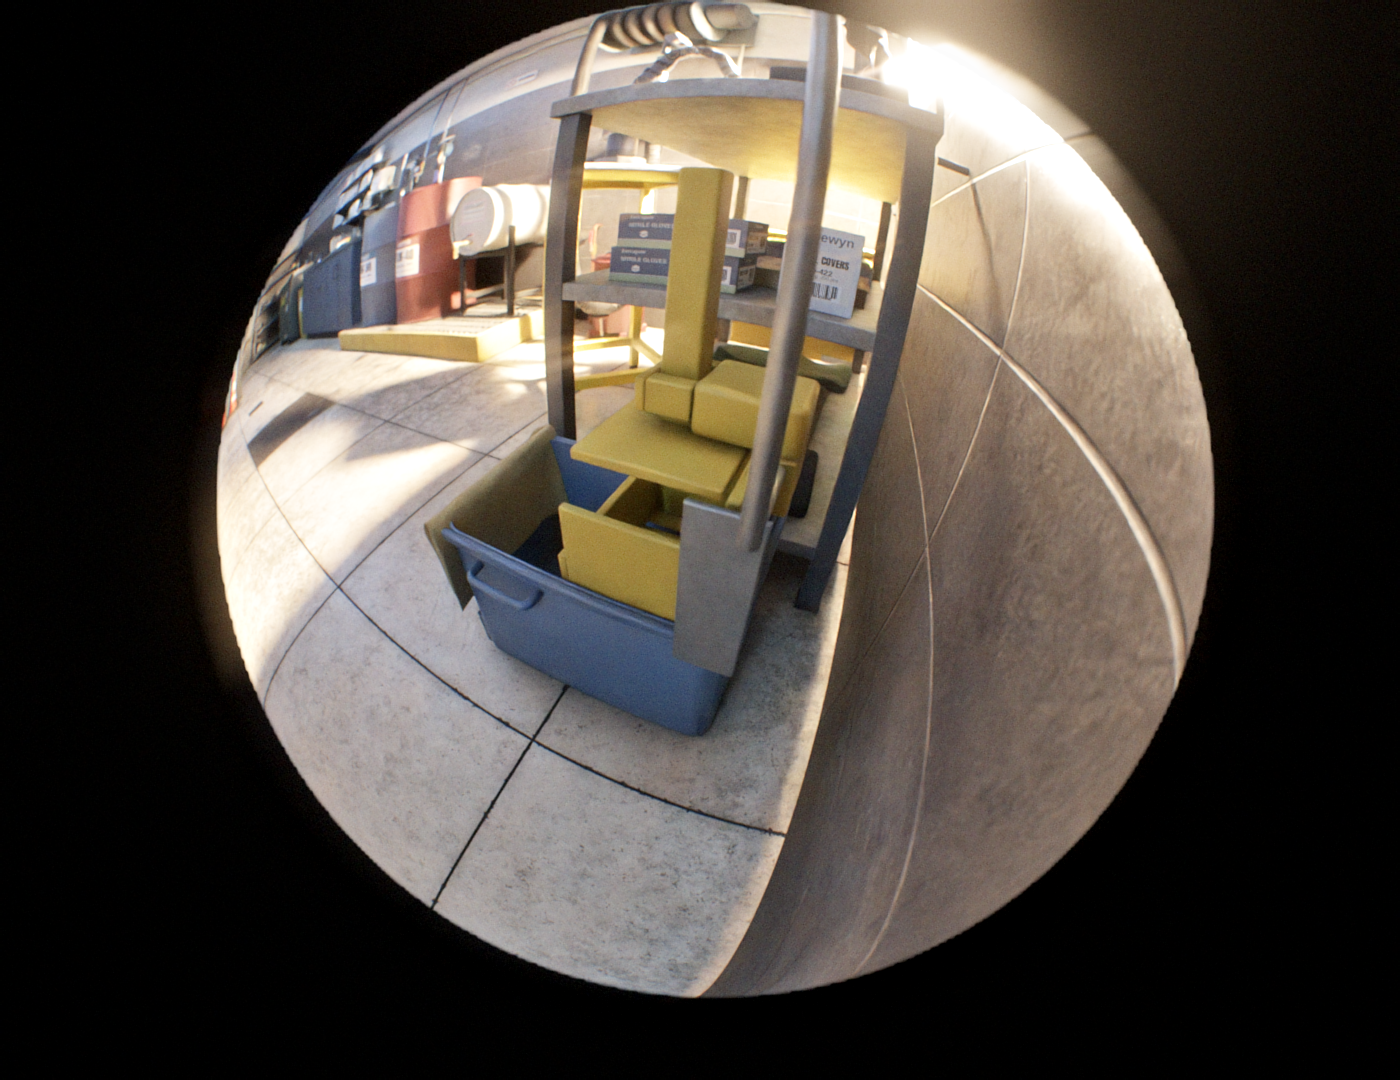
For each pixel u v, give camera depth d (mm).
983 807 122
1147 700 52
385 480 973
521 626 563
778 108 401
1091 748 73
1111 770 52
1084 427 143
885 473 763
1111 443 118
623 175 920
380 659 562
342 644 550
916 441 554
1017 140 162
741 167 1044
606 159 971
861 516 946
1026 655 153
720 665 414
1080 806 56
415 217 1515
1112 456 116
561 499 750
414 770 422
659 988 180
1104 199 70
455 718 526
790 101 359
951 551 313
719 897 368
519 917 269
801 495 794
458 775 447
